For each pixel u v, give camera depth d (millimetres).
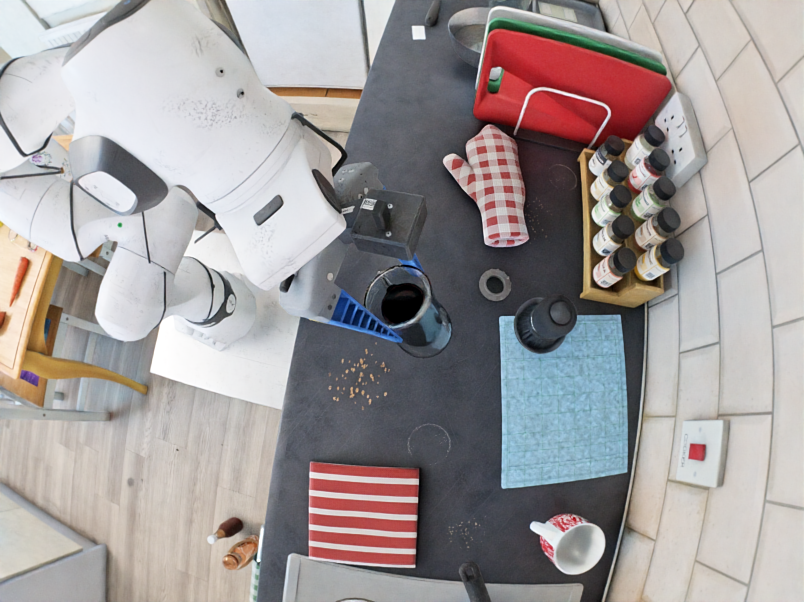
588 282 612
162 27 135
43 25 1001
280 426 591
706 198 465
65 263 1468
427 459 576
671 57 532
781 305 301
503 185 635
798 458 237
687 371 474
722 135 418
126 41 127
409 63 788
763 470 281
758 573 234
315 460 577
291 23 1245
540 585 508
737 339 374
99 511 1326
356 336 628
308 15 1204
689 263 505
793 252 287
